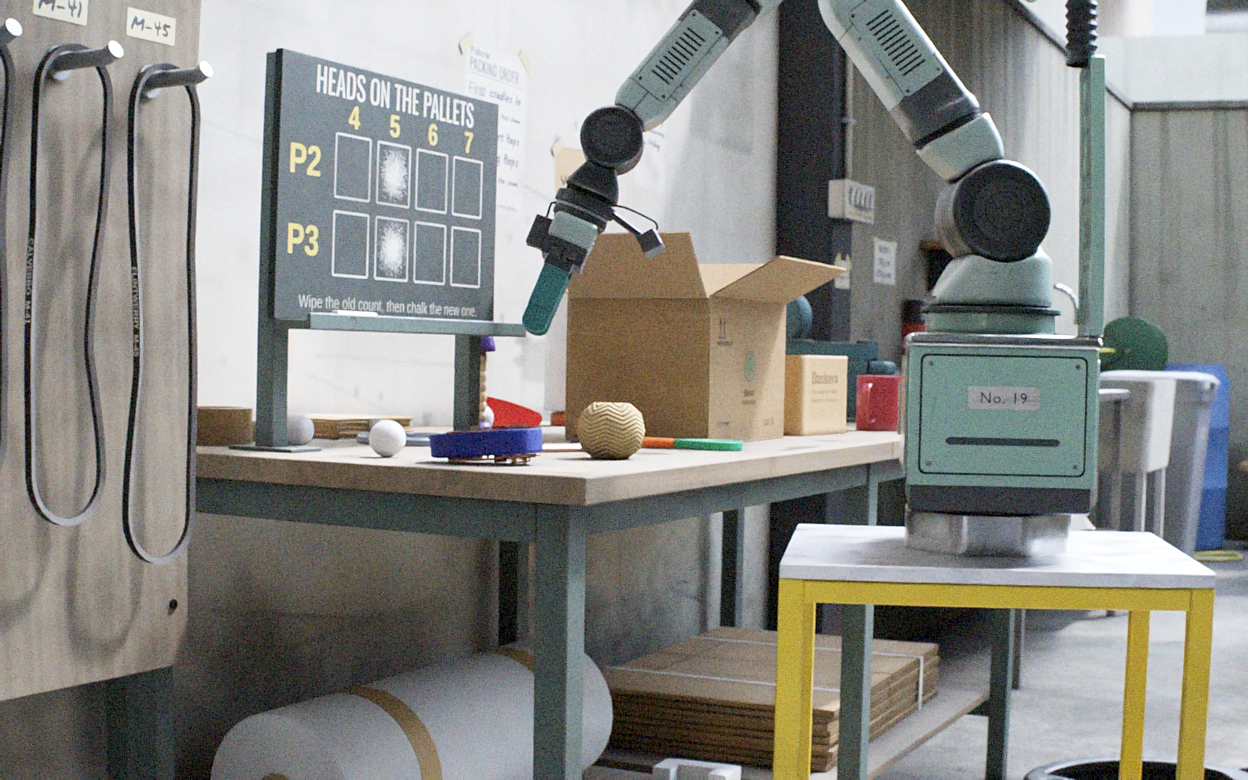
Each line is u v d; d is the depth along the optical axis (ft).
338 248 6.703
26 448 5.000
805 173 13.221
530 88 9.815
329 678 8.186
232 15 7.381
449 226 7.439
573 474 5.552
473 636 9.402
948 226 6.017
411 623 8.837
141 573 5.612
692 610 12.084
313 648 8.066
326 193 6.618
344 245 6.739
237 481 6.233
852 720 8.410
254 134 7.564
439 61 8.933
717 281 8.750
